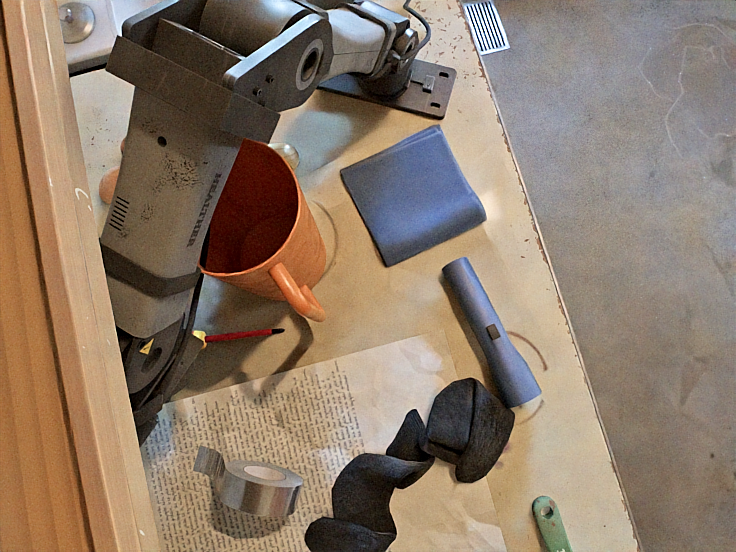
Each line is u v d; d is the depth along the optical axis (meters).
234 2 0.325
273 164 0.478
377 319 0.649
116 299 0.349
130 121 0.311
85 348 0.242
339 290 0.655
